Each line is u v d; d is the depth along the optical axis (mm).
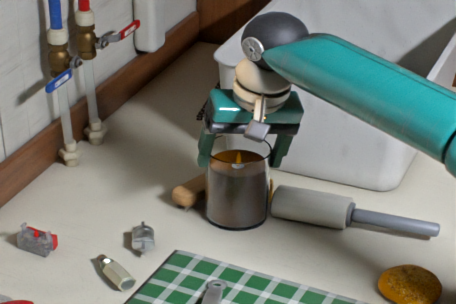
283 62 1138
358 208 1434
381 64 1086
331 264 1318
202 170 1515
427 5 1669
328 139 1441
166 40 1782
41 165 1488
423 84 1057
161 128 1625
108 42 1479
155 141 1589
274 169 1518
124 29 1493
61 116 1520
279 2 1628
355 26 1737
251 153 1380
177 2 1816
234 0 1859
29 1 1361
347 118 1404
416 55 1722
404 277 1244
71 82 1533
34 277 1282
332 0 1728
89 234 1366
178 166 1524
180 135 1607
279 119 1261
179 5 1828
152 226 1385
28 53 1395
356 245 1356
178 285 1269
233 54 1491
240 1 1855
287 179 1498
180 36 1835
